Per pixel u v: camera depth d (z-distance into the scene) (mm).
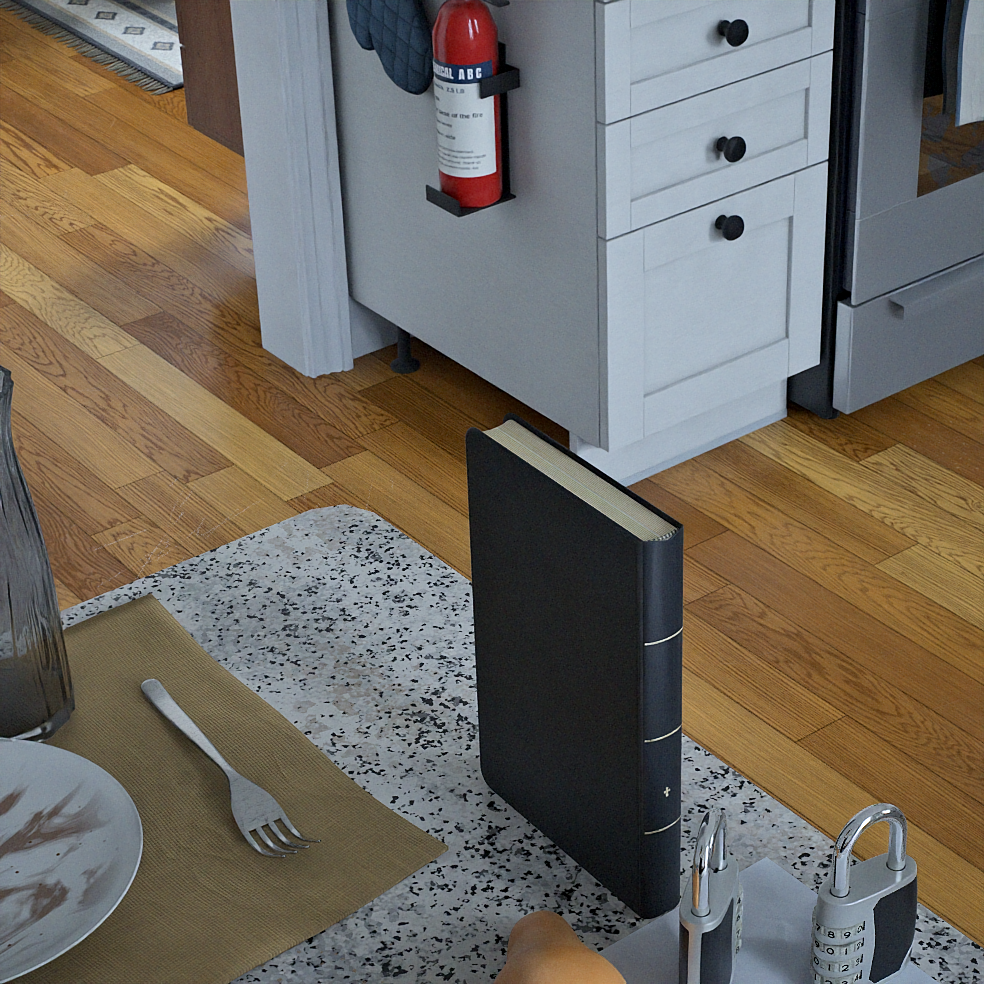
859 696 2821
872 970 1093
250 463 3334
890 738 2750
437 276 3300
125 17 4873
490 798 1231
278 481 3290
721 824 1068
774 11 2974
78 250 3948
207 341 3654
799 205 3135
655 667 1072
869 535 3121
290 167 3372
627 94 2868
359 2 3154
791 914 1146
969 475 3241
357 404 3468
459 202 3010
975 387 3448
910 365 3337
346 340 3533
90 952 1138
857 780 2686
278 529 1462
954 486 3218
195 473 3316
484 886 1173
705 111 2960
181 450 3372
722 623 2960
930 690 2826
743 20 2899
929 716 2783
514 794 1217
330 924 1150
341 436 3390
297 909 1158
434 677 1324
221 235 3978
